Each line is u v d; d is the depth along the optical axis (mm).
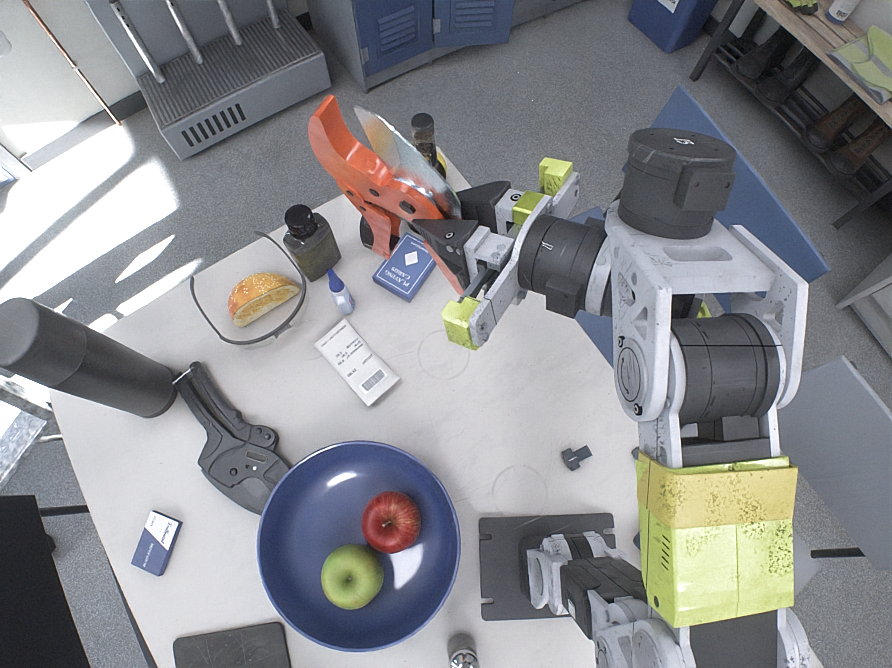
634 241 235
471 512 614
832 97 1632
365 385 657
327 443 639
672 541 207
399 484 613
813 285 1546
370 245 720
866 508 676
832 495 725
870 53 1316
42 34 1299
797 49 1647
